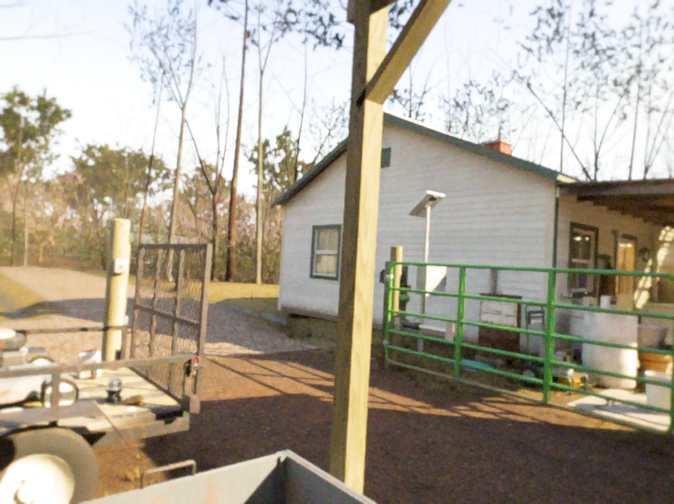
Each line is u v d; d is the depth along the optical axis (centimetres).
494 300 471.7
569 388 410.2
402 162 921.8
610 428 402.9
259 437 341.0
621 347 380.7
